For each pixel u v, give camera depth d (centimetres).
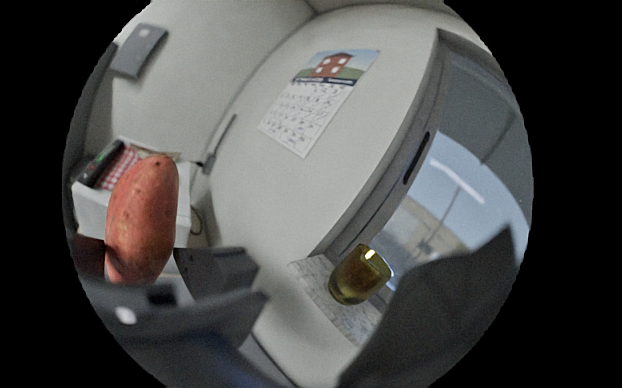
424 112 21.3
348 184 23.7
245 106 65.1
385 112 21.6
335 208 24.1
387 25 22.3
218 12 33.3
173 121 66.9
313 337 18.6
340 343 15.3
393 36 20.9
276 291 26.9
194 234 49.8
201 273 6.8
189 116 72.8
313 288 18.1
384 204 25.3
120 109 31.6
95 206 7.3
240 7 37.5
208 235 55.7
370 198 26.7
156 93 47.7
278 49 72.5
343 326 13.1
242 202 42.3
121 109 32.3
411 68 18.1
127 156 25.5
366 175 22.0
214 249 6.8
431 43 12.6
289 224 29.3
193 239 47.8
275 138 39.3
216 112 83.5
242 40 59.5
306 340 19.0
